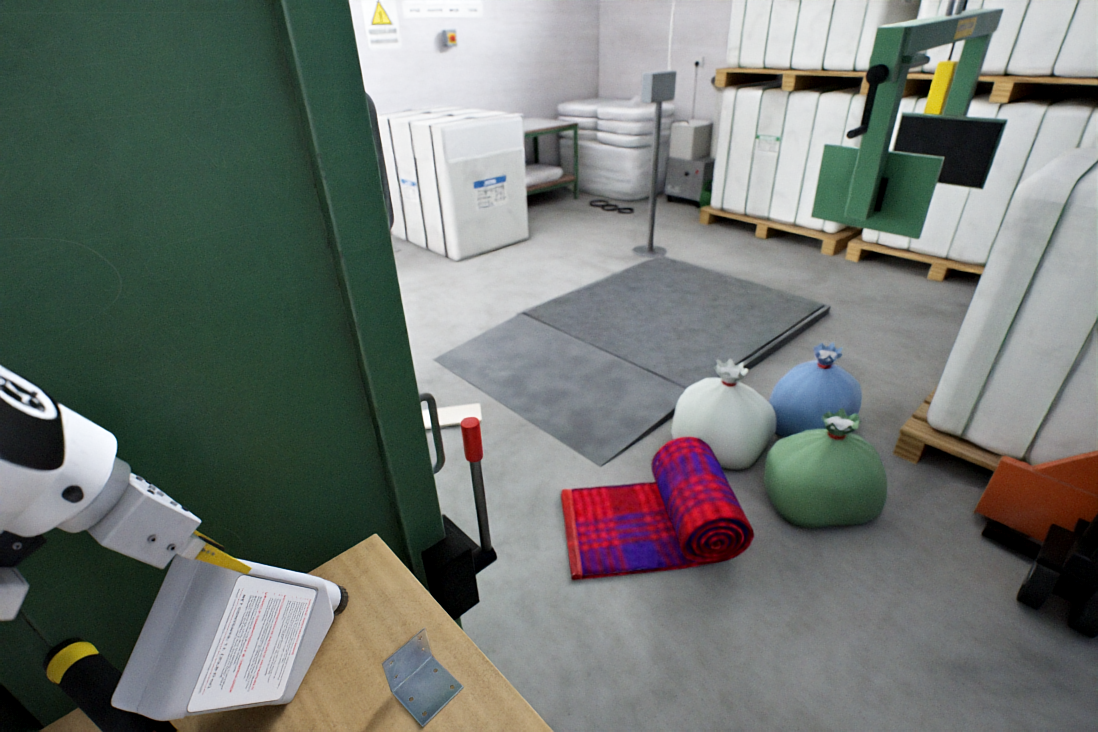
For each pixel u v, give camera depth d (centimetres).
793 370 232.2
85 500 39.7
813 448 183.9
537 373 275.8
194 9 57.4
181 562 52.0
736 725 137.0
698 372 266.7
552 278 387.3
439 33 468.3
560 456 226.5
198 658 49.3
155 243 62.7
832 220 215.1
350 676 66.4
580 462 223.1
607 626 161.3
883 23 341.0
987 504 181.1
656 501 199.5
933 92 241.7
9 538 39.1
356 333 81.7
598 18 575.3
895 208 197.1
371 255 78.1
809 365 227.1
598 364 276.9
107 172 57.5
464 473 219.3
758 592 169.4
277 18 62.1
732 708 140.5
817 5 360.5
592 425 240.5
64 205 56.2
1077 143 297.6
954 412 202.7
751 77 443.3
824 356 217.5
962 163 237.4
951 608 162.5
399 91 463.8
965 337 191.4
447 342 311.9
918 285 362.6
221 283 68.9
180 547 45.0
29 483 30.2
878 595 167.0
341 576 78.9
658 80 359.6
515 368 281.2
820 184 212.7
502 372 279.5
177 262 64.8
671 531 188.0
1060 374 175.4
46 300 58.0
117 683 53.1
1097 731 133.0
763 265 398.7
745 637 156.9
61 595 69.5
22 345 58.0
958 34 190.1
